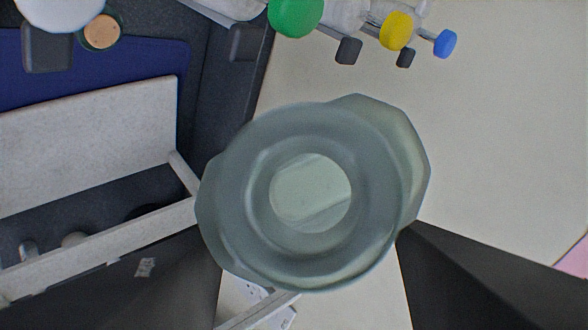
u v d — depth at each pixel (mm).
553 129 186
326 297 372
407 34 129
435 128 247
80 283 59
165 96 379
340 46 144
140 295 57
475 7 204
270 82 364
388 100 270
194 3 118
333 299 365
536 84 188
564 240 191
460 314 63
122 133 369
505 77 201
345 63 148
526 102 195
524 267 58
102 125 344
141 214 466
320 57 310
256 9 105
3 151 276
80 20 51
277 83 357
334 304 365
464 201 241
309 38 314
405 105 261
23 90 275
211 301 100
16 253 361
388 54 261
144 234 331
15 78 263
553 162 189
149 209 478
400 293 299
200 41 394
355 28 145
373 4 186
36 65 65
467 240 81
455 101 231
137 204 472
